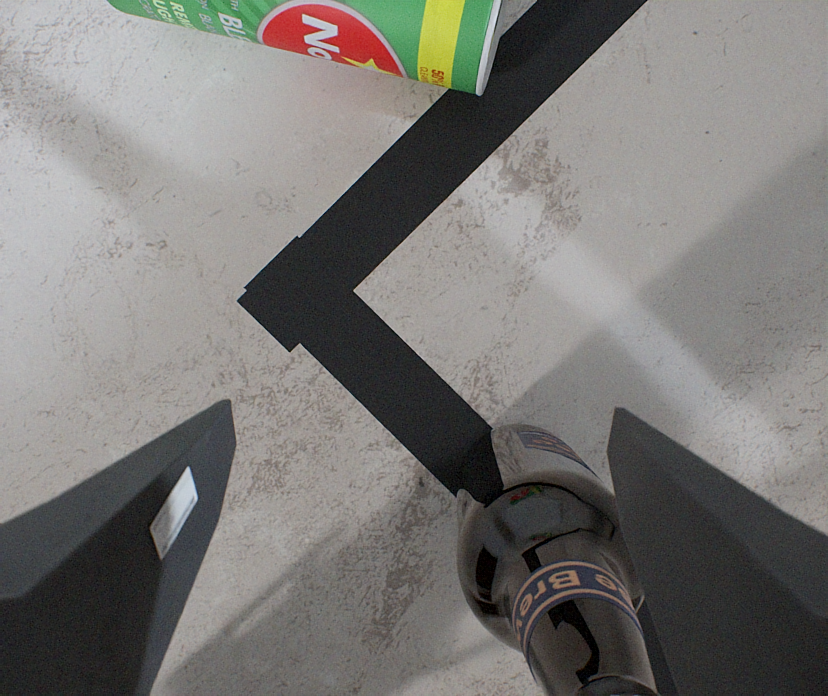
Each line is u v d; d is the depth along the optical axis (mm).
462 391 358
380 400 360
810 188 345
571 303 353
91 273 366
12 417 372
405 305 358
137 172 363
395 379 359
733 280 348
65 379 369
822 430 349
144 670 98
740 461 351
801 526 87
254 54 357
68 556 78
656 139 348
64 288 367
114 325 367
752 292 348
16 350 370
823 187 344
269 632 368
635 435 112
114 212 364
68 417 370
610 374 353
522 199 353
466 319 356
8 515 374
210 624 370
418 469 361
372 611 365
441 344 357
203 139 360
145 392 367
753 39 343
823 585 75
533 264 353
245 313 363
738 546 84
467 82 313
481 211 354
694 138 347
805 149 344
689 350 351
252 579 368
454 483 360
